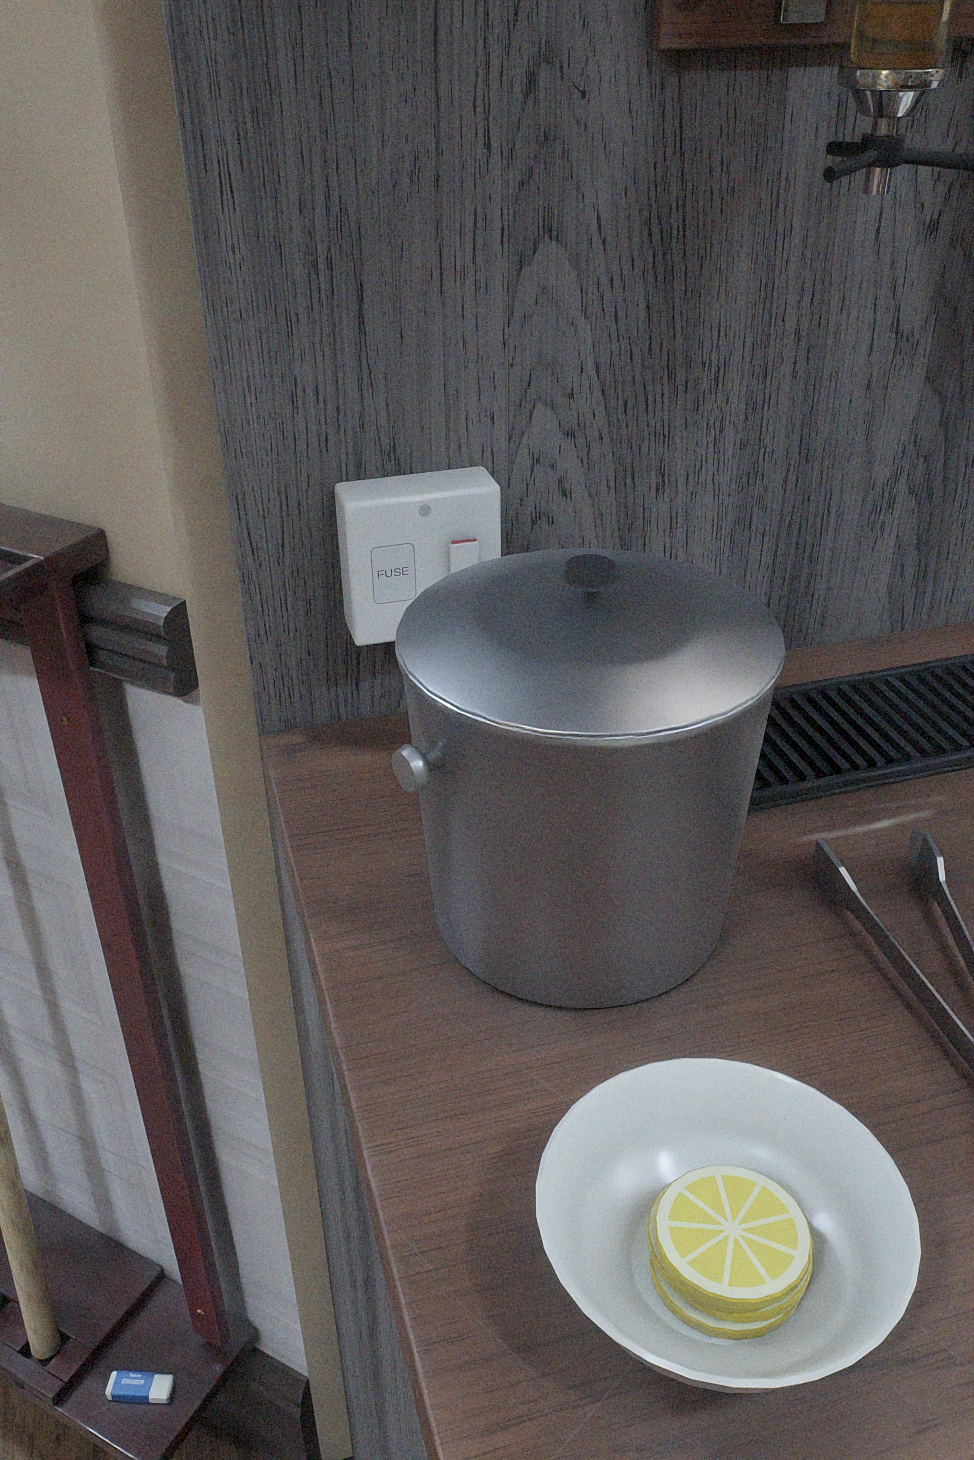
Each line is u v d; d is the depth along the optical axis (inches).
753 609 21.05
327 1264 43.30
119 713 32.32
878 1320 15.35
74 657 29.67
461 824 20.36
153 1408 44.07
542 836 19.49
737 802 20.46
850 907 23.61
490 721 18.52
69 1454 50.43
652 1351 14.92
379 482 26.67
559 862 19.73
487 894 20.86
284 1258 42.76
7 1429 51.31
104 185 24.26
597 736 18.10
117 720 32.51
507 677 19.01
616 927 20.56
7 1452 50.53
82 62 23.13
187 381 26.36
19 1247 42.28
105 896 34.01
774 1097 18.43
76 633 29.53
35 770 35.61
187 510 27.83
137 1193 46.11
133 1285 47.47
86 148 24.04
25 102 24.23
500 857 20.15
